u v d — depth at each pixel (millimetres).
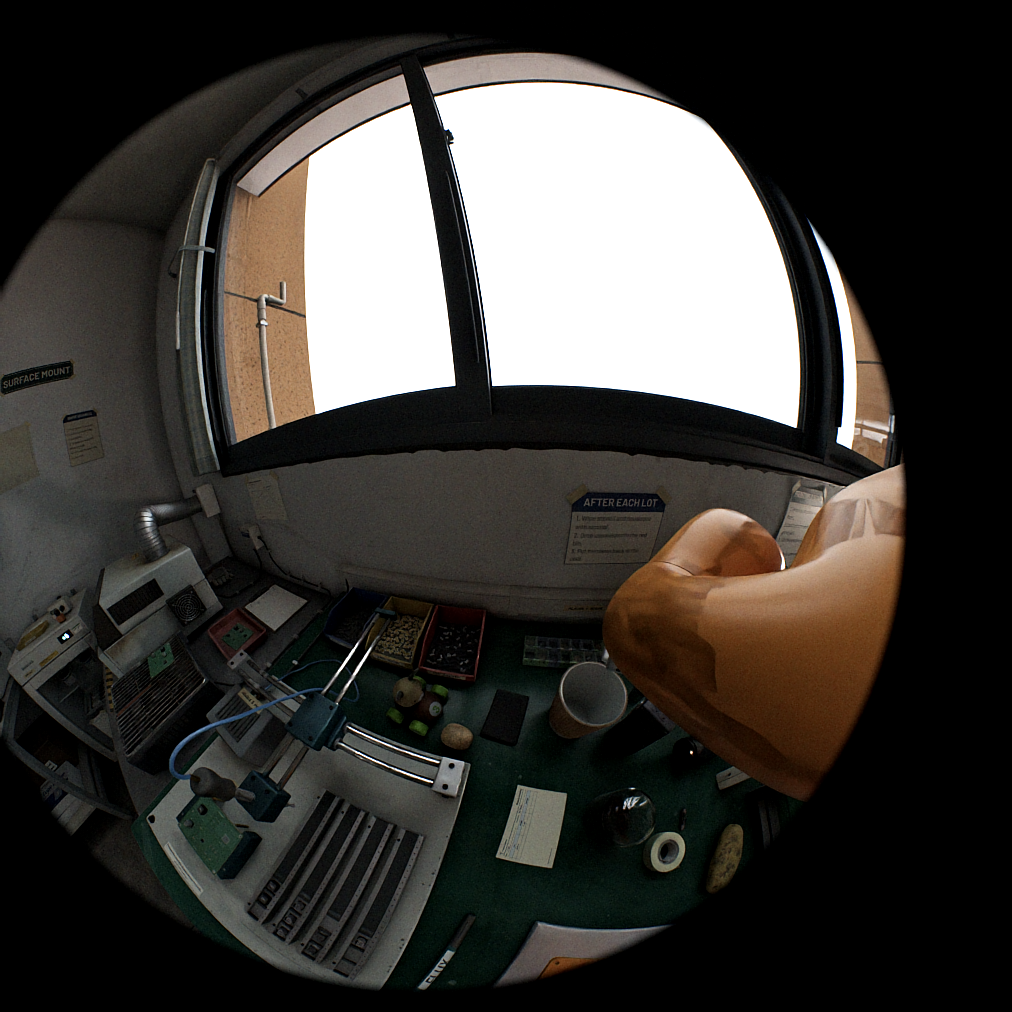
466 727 266
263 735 195
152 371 682
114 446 568
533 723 250
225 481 709
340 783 175
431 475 420
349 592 529
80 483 395
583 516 348
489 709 290
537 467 350
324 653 424
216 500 793
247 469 621
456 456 390
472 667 361
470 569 472
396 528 494
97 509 501
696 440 218
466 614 451
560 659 335
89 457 430
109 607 222
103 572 319
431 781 138
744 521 51
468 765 200
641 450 269
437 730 267
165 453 897
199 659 379
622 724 173
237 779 139
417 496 446
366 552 555
